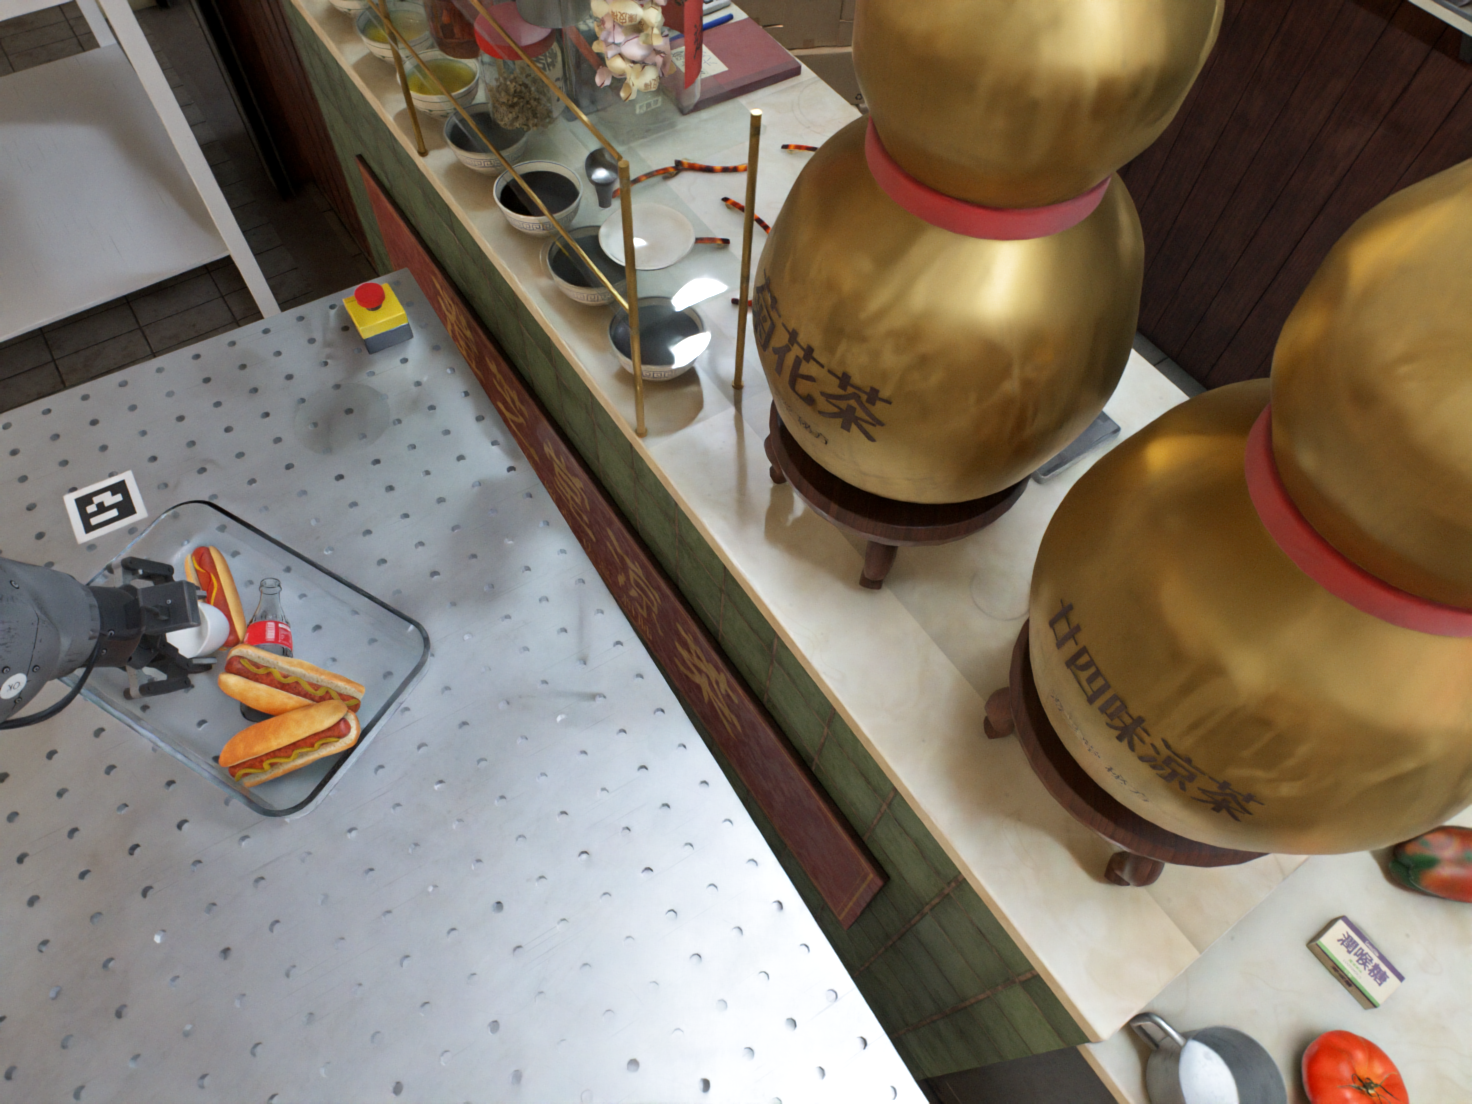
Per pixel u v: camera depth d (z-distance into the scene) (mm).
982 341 670
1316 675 523
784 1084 934
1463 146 1674
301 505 1255
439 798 1064
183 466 1279
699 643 1275
